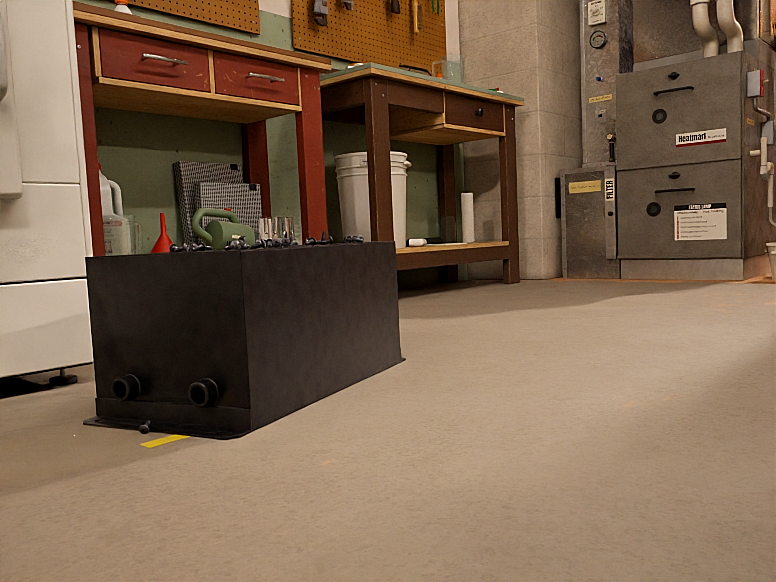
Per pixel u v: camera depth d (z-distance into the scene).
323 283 1.075
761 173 2.823
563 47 3.422
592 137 3.454
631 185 3.070
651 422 0.867
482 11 3.408
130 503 0.672
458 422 0.906
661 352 1.333
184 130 2.344
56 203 1.217
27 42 1.175
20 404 1.129
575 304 2.225
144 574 0.525
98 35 1.765
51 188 1.210
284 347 0.974
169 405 0.955
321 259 1.070
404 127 2.900
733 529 0.557
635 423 0.865
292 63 2.225
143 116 2.230
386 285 1.288
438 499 0.647
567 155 3.479
